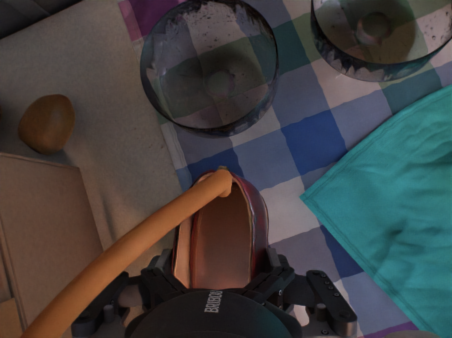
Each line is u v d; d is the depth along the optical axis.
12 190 0.297
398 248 0.340
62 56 0.434
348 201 0.354
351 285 0.345
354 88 0.368
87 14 0.436
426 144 0.348
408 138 0.351
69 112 0.394
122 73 0.417
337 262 0.350
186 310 0.137
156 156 0.398
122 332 0.179
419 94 0.356
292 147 0.371
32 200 0.316
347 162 0.355
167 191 0.390
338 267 0.349
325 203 0.358
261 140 0.378
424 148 0.347
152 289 0.211
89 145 0.414
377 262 0.343
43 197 0.332
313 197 0.360
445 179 0.336
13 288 0.262
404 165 0.349
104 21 0.430
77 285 0.066
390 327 0.335
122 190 0.400
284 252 0.360
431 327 0.327
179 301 0.146
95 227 0.397
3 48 0.451
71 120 0.396
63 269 0.321
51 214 0.333
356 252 0.347
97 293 0.067
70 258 0.336
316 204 0.359
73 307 0.064
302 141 0.370
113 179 0.403
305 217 0.361
